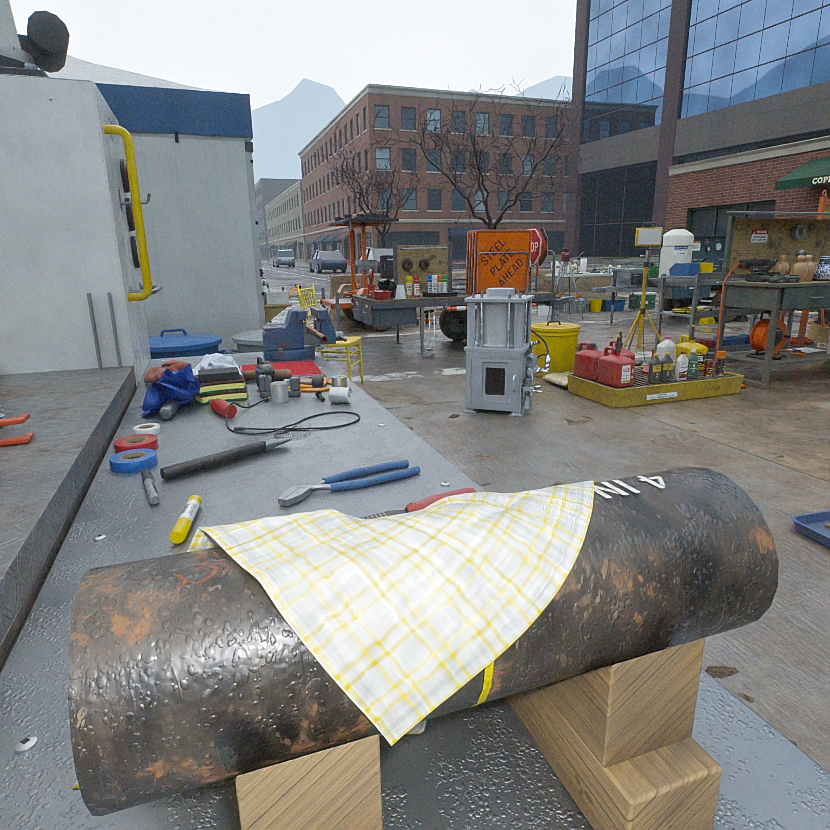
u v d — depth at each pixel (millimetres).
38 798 401
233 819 384
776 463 3229
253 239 4565
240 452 1056
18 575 609
